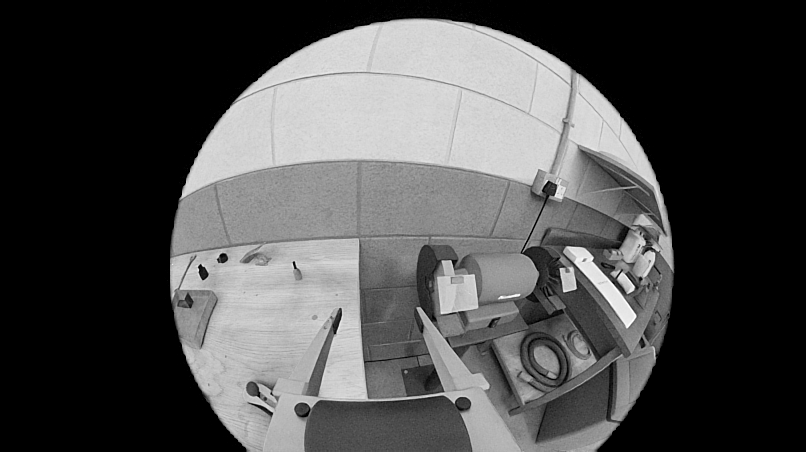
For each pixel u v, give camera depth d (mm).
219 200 330
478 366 1199
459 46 241
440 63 279
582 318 619
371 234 560
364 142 388
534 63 262
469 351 1286
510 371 988
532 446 735
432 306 420
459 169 492
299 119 299
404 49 238
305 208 452
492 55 260
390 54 243
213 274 332
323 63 215
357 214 511
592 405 537
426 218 571
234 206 364
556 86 315
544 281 486
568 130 412
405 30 189
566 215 701
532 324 1291
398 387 1027
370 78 281
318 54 188
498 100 365
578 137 451
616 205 747
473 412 55
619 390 417
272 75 175
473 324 460
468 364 1205
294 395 52
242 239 434
